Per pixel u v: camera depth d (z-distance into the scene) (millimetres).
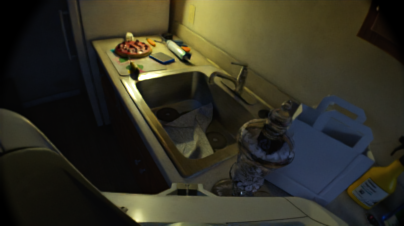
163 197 134
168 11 1362
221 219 112
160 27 1414
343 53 606
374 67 539
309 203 135
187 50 1209
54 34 1593
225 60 1086
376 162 615
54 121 1788
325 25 622
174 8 1379
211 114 1065
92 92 1440
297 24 705
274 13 767
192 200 133
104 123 1746
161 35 1326
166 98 1074
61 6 1471
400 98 498
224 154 657
